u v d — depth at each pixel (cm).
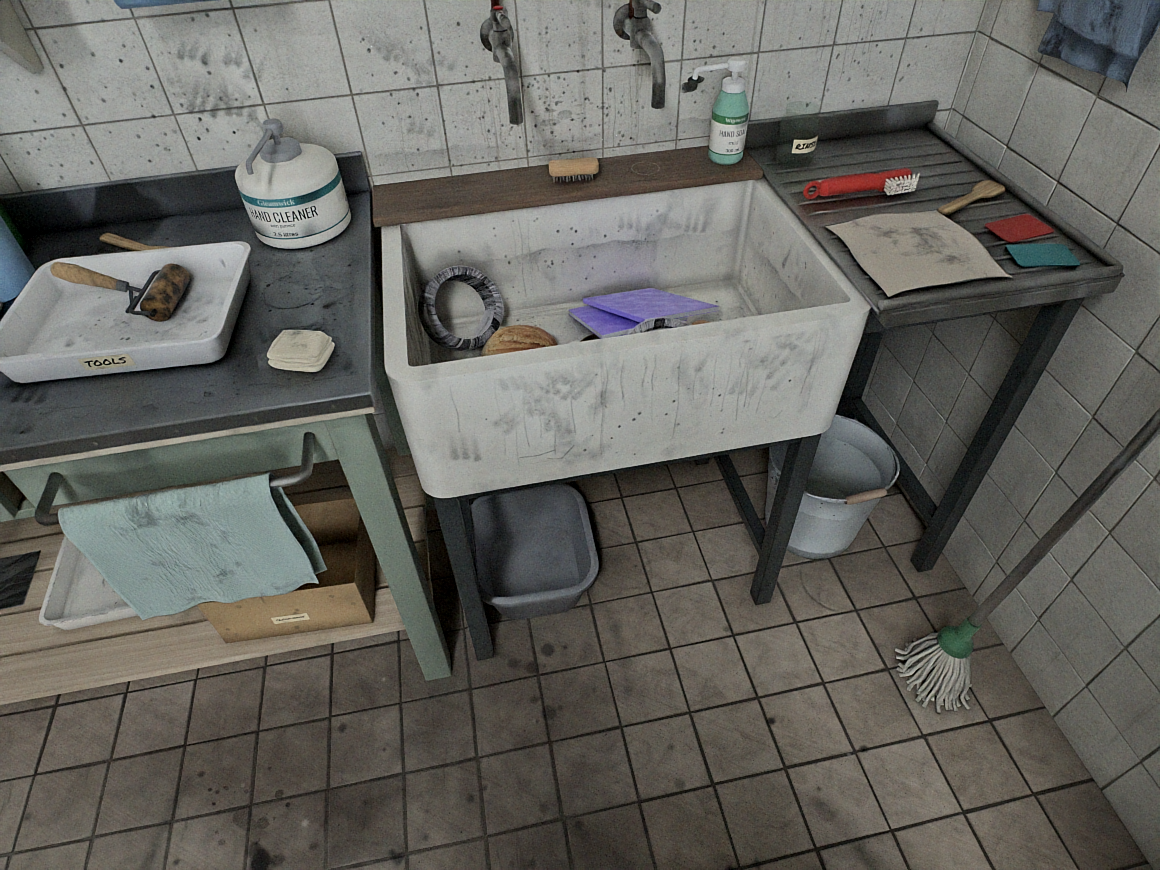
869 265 117.8
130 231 132.5
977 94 146.7
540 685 164.0
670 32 132.4
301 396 99.2
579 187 137.8
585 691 162.4
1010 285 111.7
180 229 132.4
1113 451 128.5
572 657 168.3
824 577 181.3
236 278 110.3
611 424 117.5
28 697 141.6
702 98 142.3
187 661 145.1
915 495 177.5
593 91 137.2
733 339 109.5
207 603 137.1
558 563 186.0
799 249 128.2
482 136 139.0
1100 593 136.5
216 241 128.9
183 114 126.0
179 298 113.8
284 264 122.9
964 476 156.8
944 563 183.1
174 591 110.9
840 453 188.9
